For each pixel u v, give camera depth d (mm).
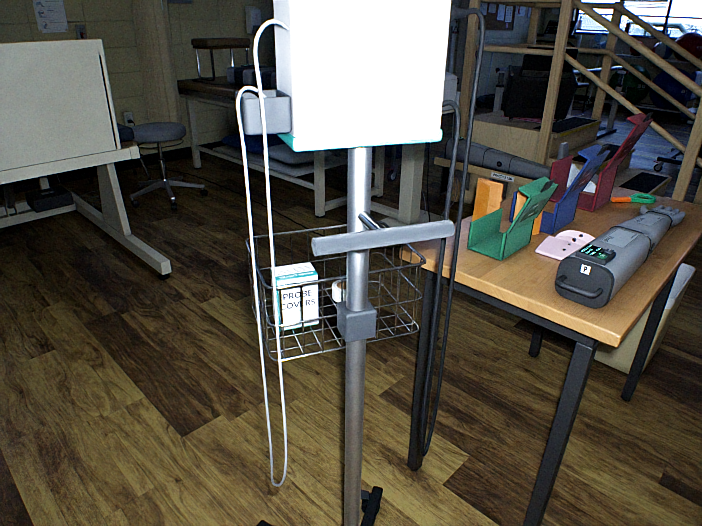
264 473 1436
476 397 1745
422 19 534
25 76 1700
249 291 2404
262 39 4855
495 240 1162
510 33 8135
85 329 2085
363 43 523
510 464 1475
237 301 2318
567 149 2824
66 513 1293
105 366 1865
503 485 1406
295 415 1654
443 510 1332
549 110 2918
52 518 1277
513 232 1071
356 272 686
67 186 3875
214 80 4043
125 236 2717
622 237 1005
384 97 558
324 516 1312
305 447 1529
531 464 1475
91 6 3678
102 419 1614
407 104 572
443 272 1059
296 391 1762
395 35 531
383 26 522
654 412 1674
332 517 1309
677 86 7150
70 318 2160
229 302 2308
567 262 903
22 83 1701
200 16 4326
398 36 533
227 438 1556
